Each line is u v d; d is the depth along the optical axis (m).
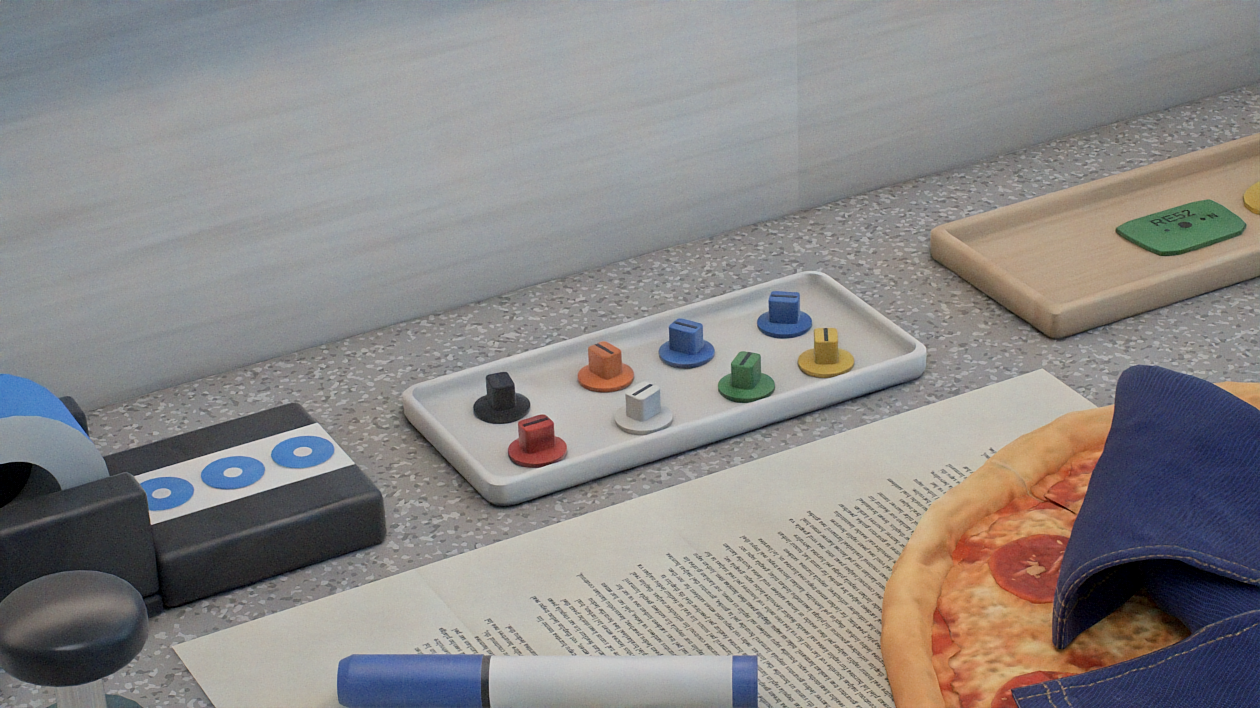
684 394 1.087
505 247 1.171
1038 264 1.171
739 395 1.079
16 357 1.082
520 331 1.145
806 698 0.916
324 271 1.133
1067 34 1.271
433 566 0.993
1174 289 1.140
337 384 1.113
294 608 0.974
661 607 0.965
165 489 1.004
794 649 0.941
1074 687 0.892
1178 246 1.175
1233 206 1.212
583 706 0.910
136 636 0.686
